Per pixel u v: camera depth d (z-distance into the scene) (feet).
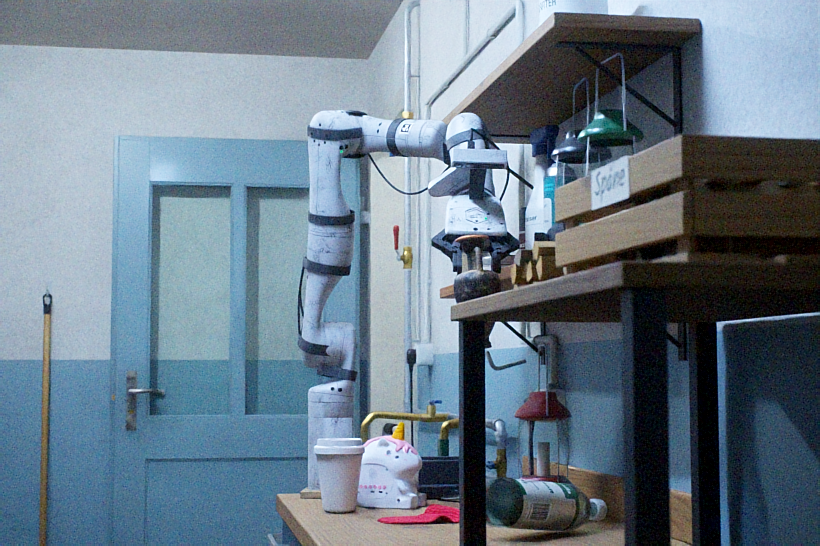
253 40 16.302
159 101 16.777
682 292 3.727
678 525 6.231
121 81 16.715
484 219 7.141
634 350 3.513
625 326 3.575
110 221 16.554
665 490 3.495
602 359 7.584
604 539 6.297
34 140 16.473
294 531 7.372
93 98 16.638
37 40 16.288
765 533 5.460
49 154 16.491
